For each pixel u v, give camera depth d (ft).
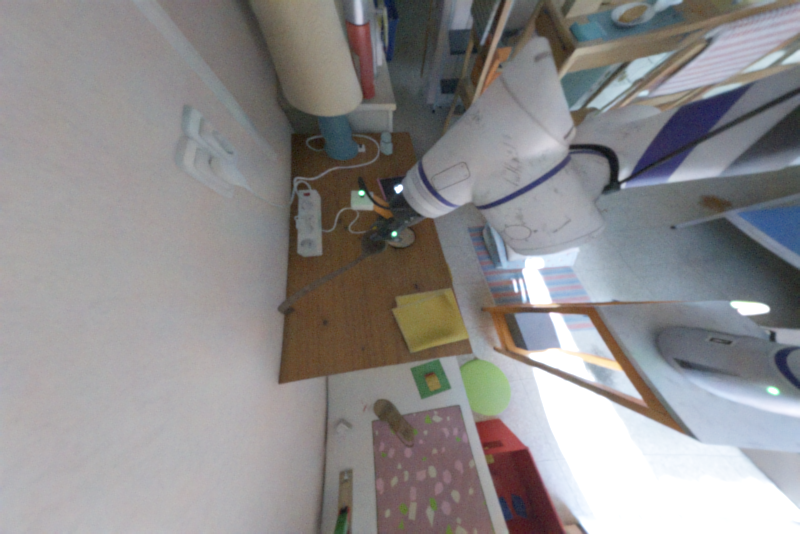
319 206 1.976
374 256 1.839
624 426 3.644
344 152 2.251
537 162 0.576
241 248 1.233
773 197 5.797
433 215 0.920
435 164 0.688
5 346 0.557
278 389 1.415
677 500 3.402
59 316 0.611
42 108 0.689
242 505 1.136
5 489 0.576
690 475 3.513
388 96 2.390
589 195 0.662
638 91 3.329
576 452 3.461
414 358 1.512
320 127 2.010
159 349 0.780
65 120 0.715
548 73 0.451
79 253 0.651
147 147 0.877
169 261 0.842
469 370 2.981
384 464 2.063
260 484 1.244
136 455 0.742
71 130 0.716
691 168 0.680
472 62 6.232
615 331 1.835
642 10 3.805
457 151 0.618
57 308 0.609
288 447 1.497
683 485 3.465
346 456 2.071
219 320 1.014
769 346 1.543
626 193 5.803
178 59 1.169
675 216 5.521
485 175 0.629
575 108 7.222
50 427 0.606
